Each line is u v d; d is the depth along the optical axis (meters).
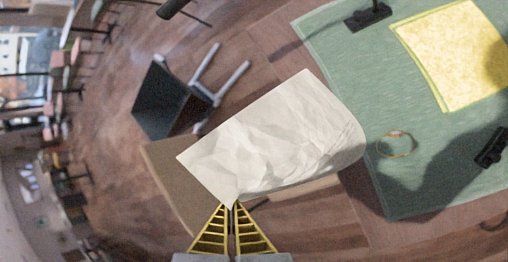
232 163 0.141
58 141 6.264
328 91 0.269
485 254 0.629
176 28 1.596
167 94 1.451
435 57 0.253
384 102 0.317
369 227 0.357
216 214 0.132
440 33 0.236
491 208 0.221
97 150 3.103
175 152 0.648
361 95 0.335
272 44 0.400
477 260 0.656
